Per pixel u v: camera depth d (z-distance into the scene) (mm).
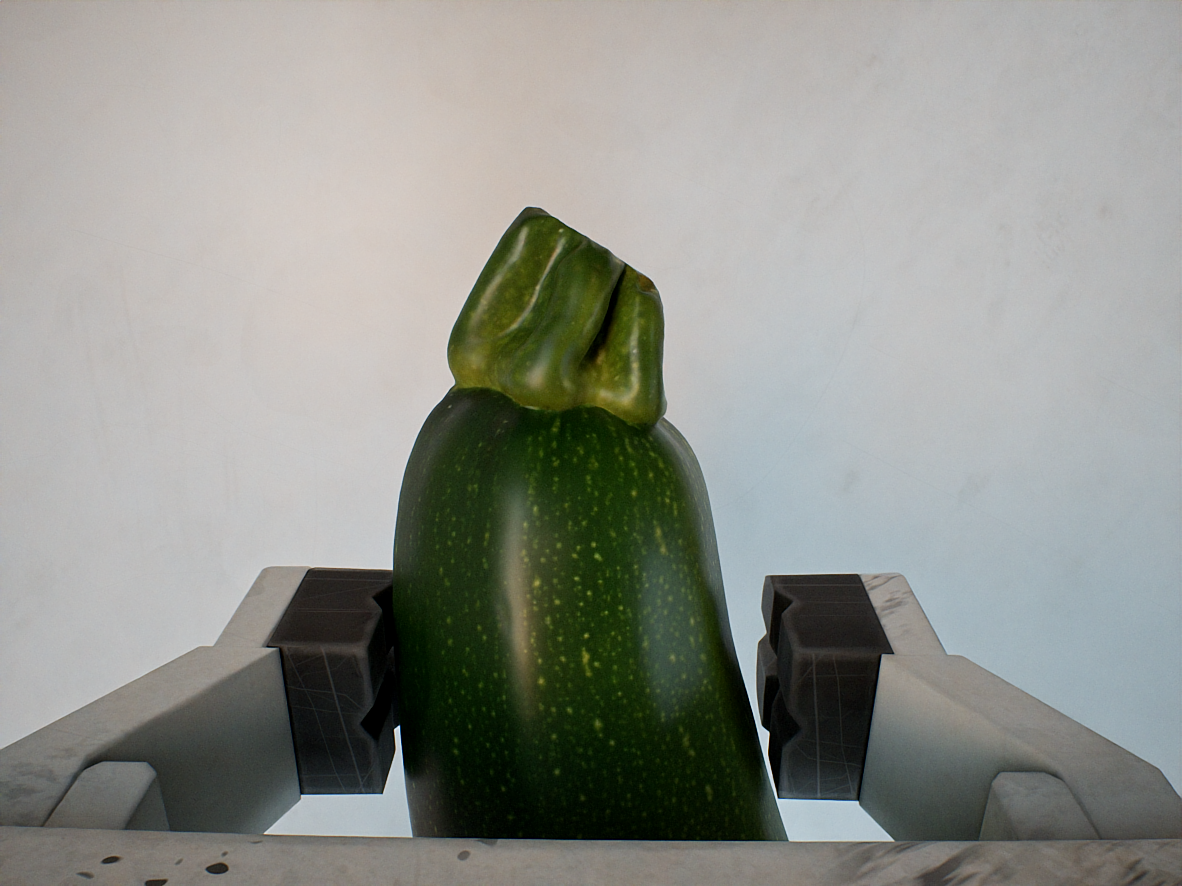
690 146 253
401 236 258
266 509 269
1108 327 257
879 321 258
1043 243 254
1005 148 251
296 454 266
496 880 54
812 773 95
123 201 258
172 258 260
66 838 57
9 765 72
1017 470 263
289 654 90
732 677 95
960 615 269
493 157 254
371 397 264
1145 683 270
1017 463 263
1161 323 257
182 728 81
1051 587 267
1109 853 56
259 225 258
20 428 267
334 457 266
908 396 261
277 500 268
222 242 259
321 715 92
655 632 87
